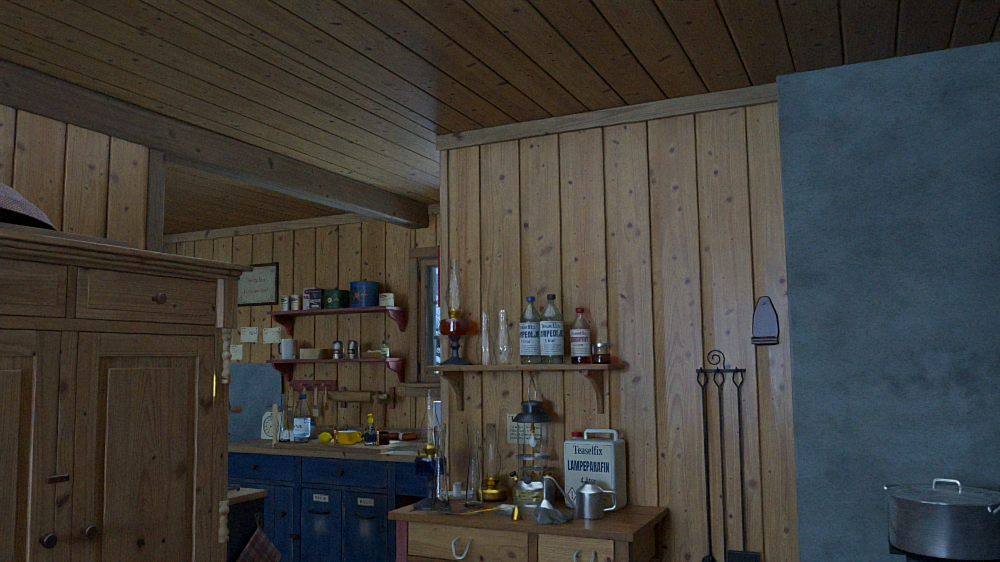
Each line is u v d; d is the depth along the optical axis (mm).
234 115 2884
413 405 4510
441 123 3022
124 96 2659
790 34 2216
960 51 2310
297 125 3019
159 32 2150
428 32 2182
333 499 3967
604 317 2817
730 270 2634
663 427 2691
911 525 2022
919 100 2351
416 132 3135
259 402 4983
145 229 2768
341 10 2036
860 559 2315
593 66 2452
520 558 2435
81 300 1927
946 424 2246
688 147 2733
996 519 1941
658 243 2753
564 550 2374
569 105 2826
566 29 2172
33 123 2396
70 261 1905
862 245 2387
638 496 2707
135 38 2186
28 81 2375
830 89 2468
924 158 2332
